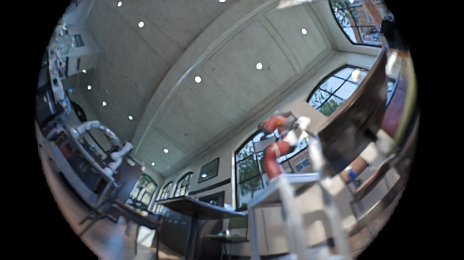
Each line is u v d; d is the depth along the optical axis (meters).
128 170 1.587
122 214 0.264
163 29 1.995
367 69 0.938
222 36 2.088
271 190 0.477
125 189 1.269
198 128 3.362
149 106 2.791
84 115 2.525
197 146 3.737
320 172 0.354
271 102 2.879
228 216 0.823
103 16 1.214
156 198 3.869
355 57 1.247
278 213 0.973
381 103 0.213
